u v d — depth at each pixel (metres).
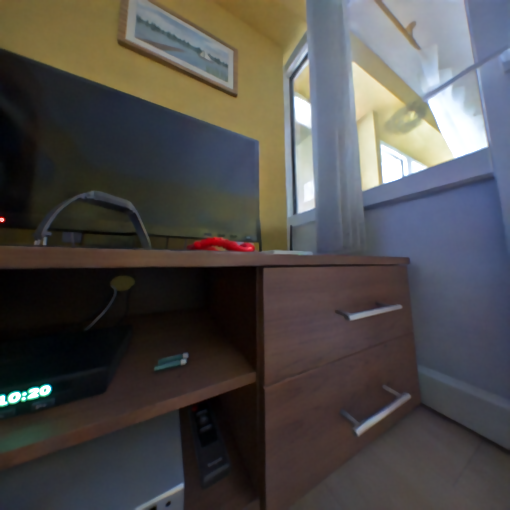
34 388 0.175
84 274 0.463
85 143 0.347
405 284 0.415
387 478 0.292
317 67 0.597
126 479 0.215
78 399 0.188
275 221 0.837
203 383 0.220
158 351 0.299
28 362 0.210
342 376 0.291
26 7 0.509
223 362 0.266
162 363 0.257
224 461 0.255
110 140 0.366
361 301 0.333
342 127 0.546
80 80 0.352
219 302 0.429
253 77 0.865
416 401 0.385
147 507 0.193
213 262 0.208
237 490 0.234
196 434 0.295
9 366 0.202
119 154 0.371
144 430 0.278
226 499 0.225
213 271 0.500
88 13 0.577
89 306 0.461
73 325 0.423
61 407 0.184
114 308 0.484
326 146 0.542
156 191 0.396
